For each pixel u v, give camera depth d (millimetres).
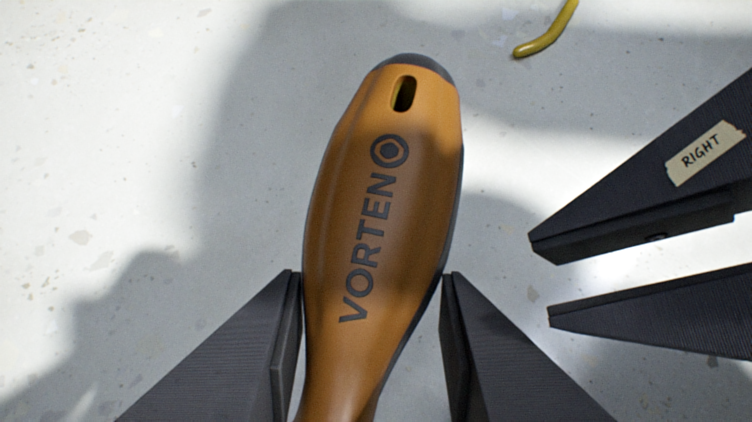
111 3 424
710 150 92
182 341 319
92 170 367
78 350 320
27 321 328
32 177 367
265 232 344
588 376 302
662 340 91
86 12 421
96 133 378
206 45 404
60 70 401
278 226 345
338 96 381
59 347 321
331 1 415
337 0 415
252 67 394
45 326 327
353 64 391
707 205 93
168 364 315
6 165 371
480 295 124
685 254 326
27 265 342
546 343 310
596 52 386
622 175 99
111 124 380
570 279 324
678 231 105
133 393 309
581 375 302
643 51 384
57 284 337
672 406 294
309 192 353
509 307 319
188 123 378
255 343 107
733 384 297
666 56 382
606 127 362
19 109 389
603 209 100
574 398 94
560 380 99
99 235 348
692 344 88
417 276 123
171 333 322
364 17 408
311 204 132
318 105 379
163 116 381
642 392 298
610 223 100
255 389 95
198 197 355
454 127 136
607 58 383
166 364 315
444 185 129
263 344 107
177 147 371
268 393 105
